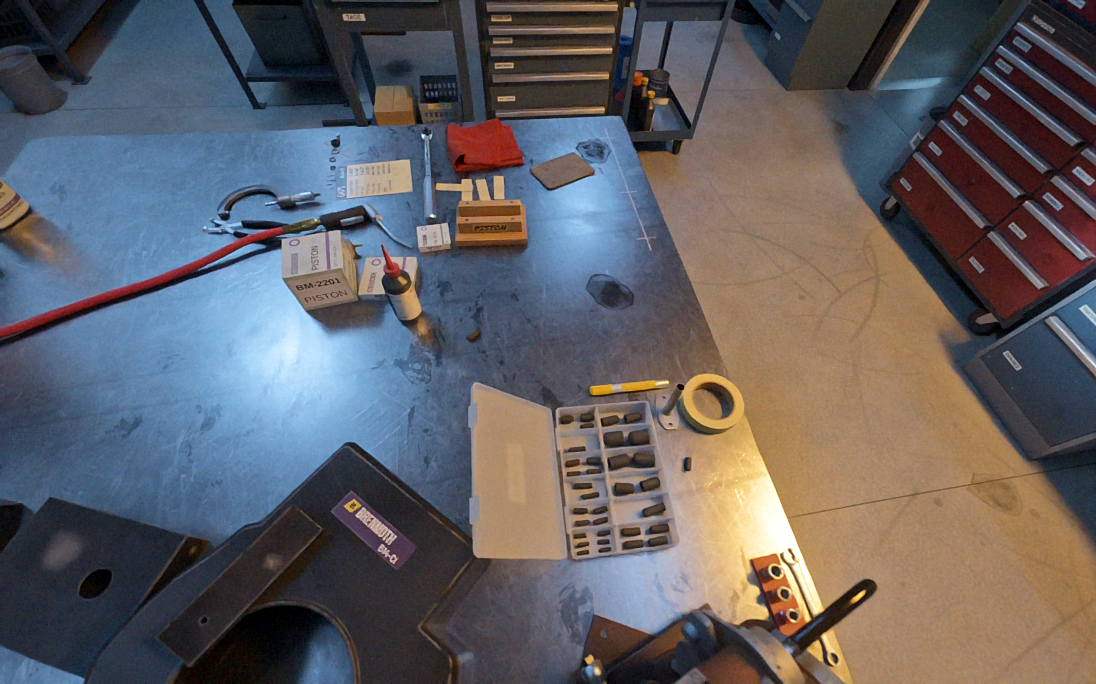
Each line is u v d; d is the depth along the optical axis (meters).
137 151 1.095
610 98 2.244
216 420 0.747
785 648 0.366
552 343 0.868
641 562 0.670
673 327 0.906
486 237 0.984
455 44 1.953
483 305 0.907
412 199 1.063
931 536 1.609
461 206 0.989
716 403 0.820
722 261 2.283
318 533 0.531
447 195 1.077
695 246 2.328
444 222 1.027
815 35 2.943
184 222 0.981
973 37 3.898
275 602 0.503
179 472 0.699
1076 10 1.623
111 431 0.727
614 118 1.295
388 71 3.067
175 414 0.749
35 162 1.053
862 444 1.787
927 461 1.764
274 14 2.464
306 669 0.577
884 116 3.133
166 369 0.791
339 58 1.924
